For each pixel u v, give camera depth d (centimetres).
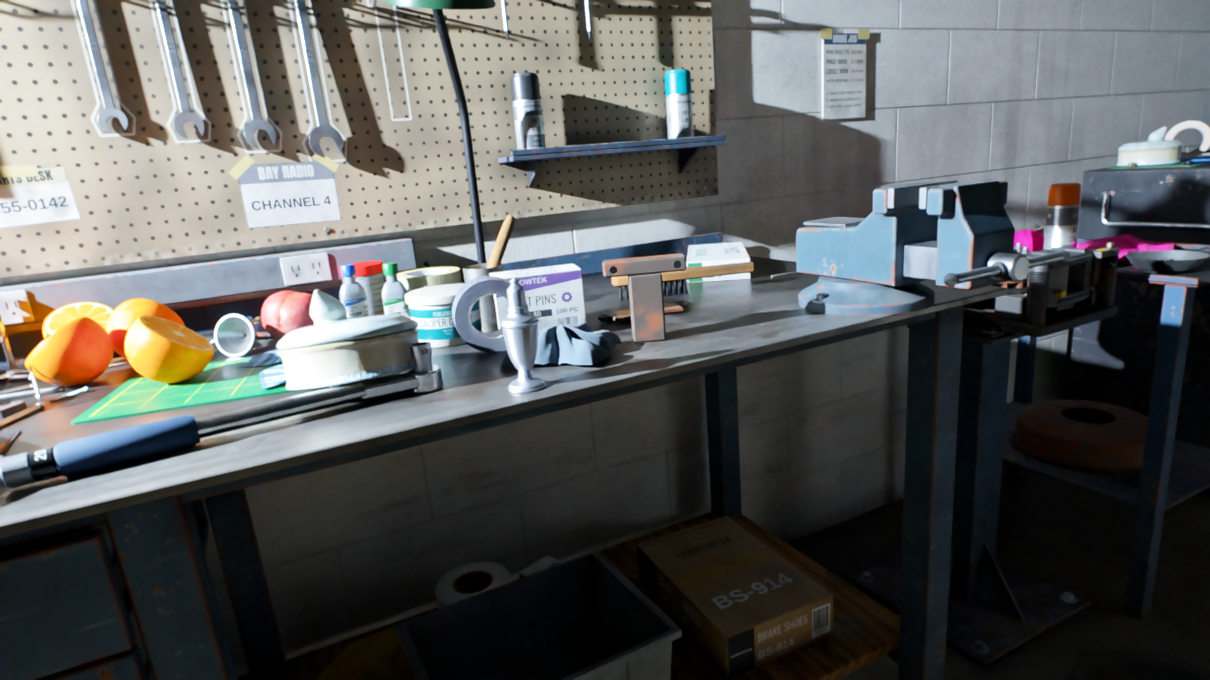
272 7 119.5
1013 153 218.5
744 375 186.3
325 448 65.4
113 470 64.1
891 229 93.8
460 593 138.5
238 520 124.9
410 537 152.1
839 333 92.8
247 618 129.0
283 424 72.8
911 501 121.2
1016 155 219.4
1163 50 244.3
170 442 66.4
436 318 98.4
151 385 91.8
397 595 153.4
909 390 117.0
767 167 176.3
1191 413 205.1
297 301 107.7
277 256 124.9
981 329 149.8
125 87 112.5
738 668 124.8
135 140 114.4
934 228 96.7
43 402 89.0
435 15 114.1
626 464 174.5
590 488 171.0
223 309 124.6
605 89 150.1
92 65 110.0
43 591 60.5
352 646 135.5
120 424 77.4
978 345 155.2
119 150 113.7
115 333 100.1
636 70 152.5
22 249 110.6
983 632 161.3
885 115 191.0
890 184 197.0
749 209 176.3
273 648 132.3
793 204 182.4
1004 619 165.0
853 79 182.6
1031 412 192.4
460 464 154.1
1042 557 189.5
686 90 150.8
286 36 121.3
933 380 112.2
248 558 127.0
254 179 123.3
